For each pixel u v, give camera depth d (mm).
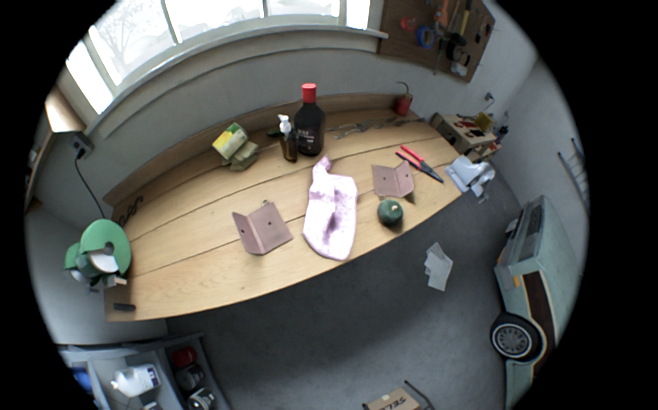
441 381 580
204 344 863
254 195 444
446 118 822
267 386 732
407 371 715
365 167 482
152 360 377
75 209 281
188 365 670
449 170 466
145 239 385
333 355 857
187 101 372
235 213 371
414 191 438
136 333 545
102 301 393
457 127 777
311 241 365
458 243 1168
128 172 424
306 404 653
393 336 883
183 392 524
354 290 1075
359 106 640
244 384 726
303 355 865
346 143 536
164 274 337
